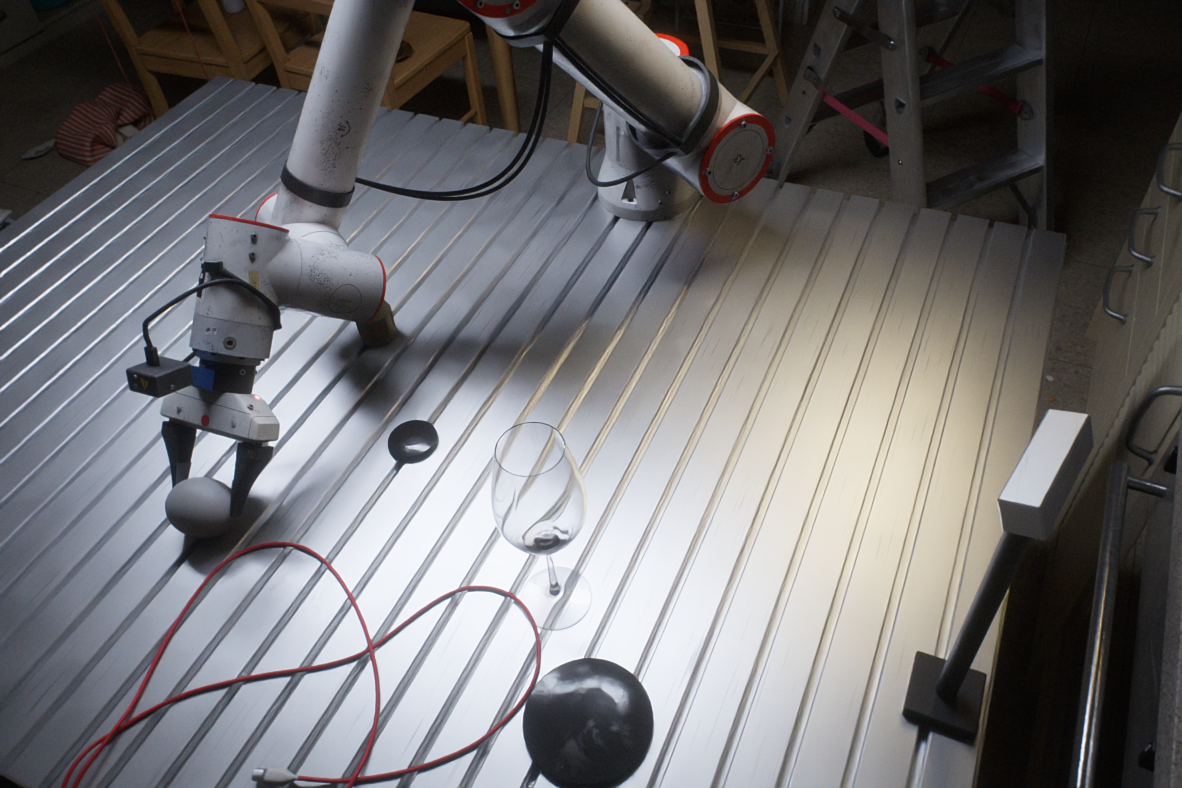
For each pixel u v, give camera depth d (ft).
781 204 4.306
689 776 2.527
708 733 2.606
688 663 2.757
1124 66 10.258
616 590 2.949
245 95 5.398
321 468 3.385
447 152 4.819
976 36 10.964
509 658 2.808
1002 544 2.066
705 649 2.827
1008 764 5.169
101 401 3.708
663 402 3.506
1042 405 6.963
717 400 3.486
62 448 3.564
